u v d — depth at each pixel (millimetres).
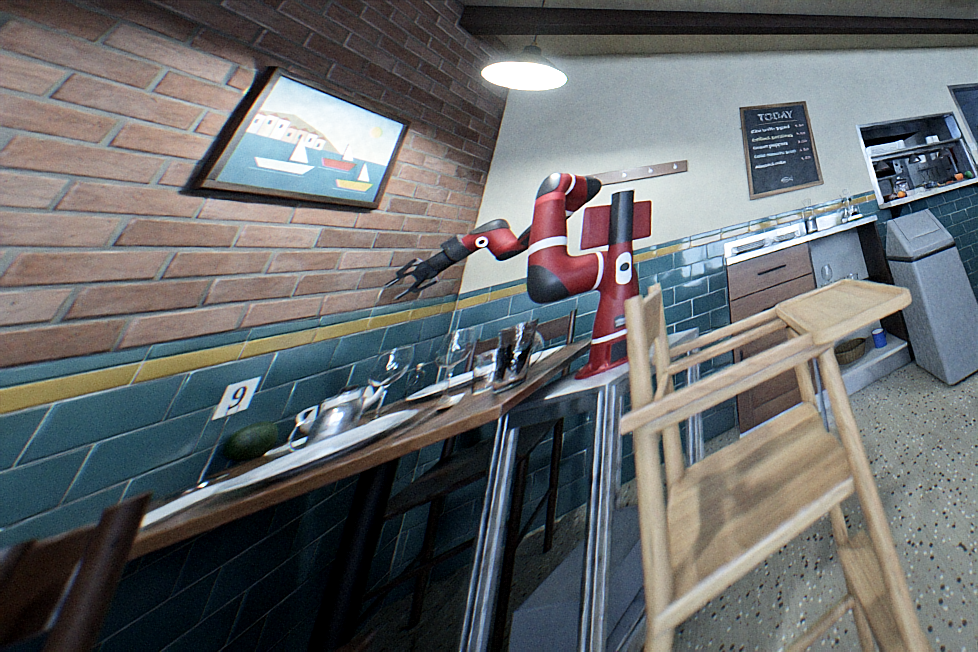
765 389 1608
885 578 451
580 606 705
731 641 810
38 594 344
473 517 1364
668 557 411
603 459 806
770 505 492
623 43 2496
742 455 627
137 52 770
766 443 643
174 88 820
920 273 1797
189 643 785
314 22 1126
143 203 764
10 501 602
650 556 402
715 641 819
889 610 548
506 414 894
